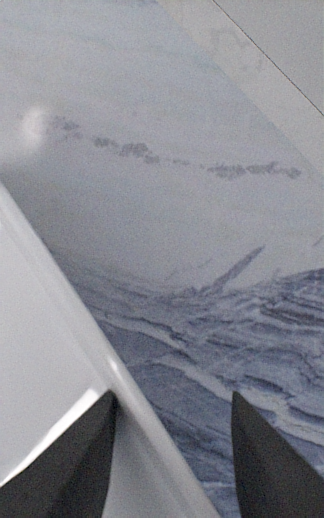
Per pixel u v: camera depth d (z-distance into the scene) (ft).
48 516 0.245
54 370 0.428
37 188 0.818
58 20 0.828
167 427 0.796
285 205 0.804
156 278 0.806
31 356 0.436
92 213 0.814
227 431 0.792
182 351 0.800
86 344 0.391
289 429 0.789
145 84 0.819
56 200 0.816
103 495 0.352
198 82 0.817
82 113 0.821
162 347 0.801
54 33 0.828
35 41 0.828
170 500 0.376
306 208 0.803
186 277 0.804
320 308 0.796
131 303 0.806
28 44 0.828
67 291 0.391
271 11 0.709
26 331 0.444
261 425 0.338
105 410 0.357
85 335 0.379
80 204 0.815
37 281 0.453
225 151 0.811
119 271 0.808
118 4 0.826
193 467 0.792
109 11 0.826
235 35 0.821
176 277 0.805
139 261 0.808
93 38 0.825
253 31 0.792
